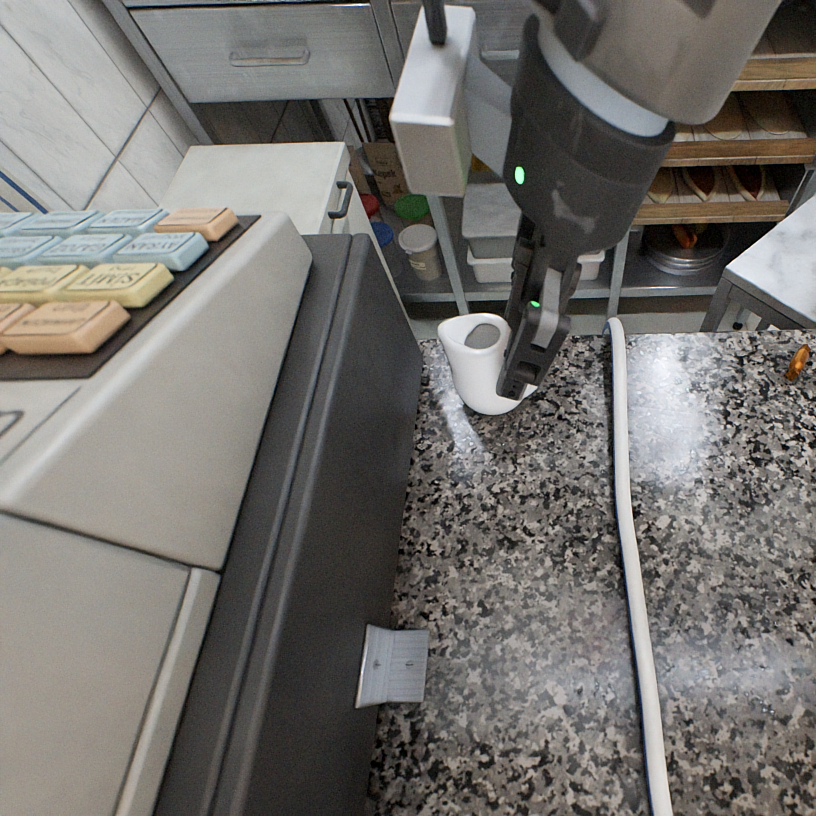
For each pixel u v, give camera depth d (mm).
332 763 195
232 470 171
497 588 279
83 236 173
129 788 129
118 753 125
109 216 186
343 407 212
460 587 279
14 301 147
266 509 179
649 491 304
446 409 334
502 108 160
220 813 138
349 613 214
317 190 889
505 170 175
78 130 781
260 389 189
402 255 1507
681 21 114
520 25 843
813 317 558
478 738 245
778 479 306
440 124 139
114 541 127
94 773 119
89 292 145
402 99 141
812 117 1098
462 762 241
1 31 674
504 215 1305
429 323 1651
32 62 713
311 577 181
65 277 162
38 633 107
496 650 264
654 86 127
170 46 862
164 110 956
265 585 168
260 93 934
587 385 341
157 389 140
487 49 874
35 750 106
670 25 114
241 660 156
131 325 144
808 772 236
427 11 146
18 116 693
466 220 1299
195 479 154
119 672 126
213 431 162
